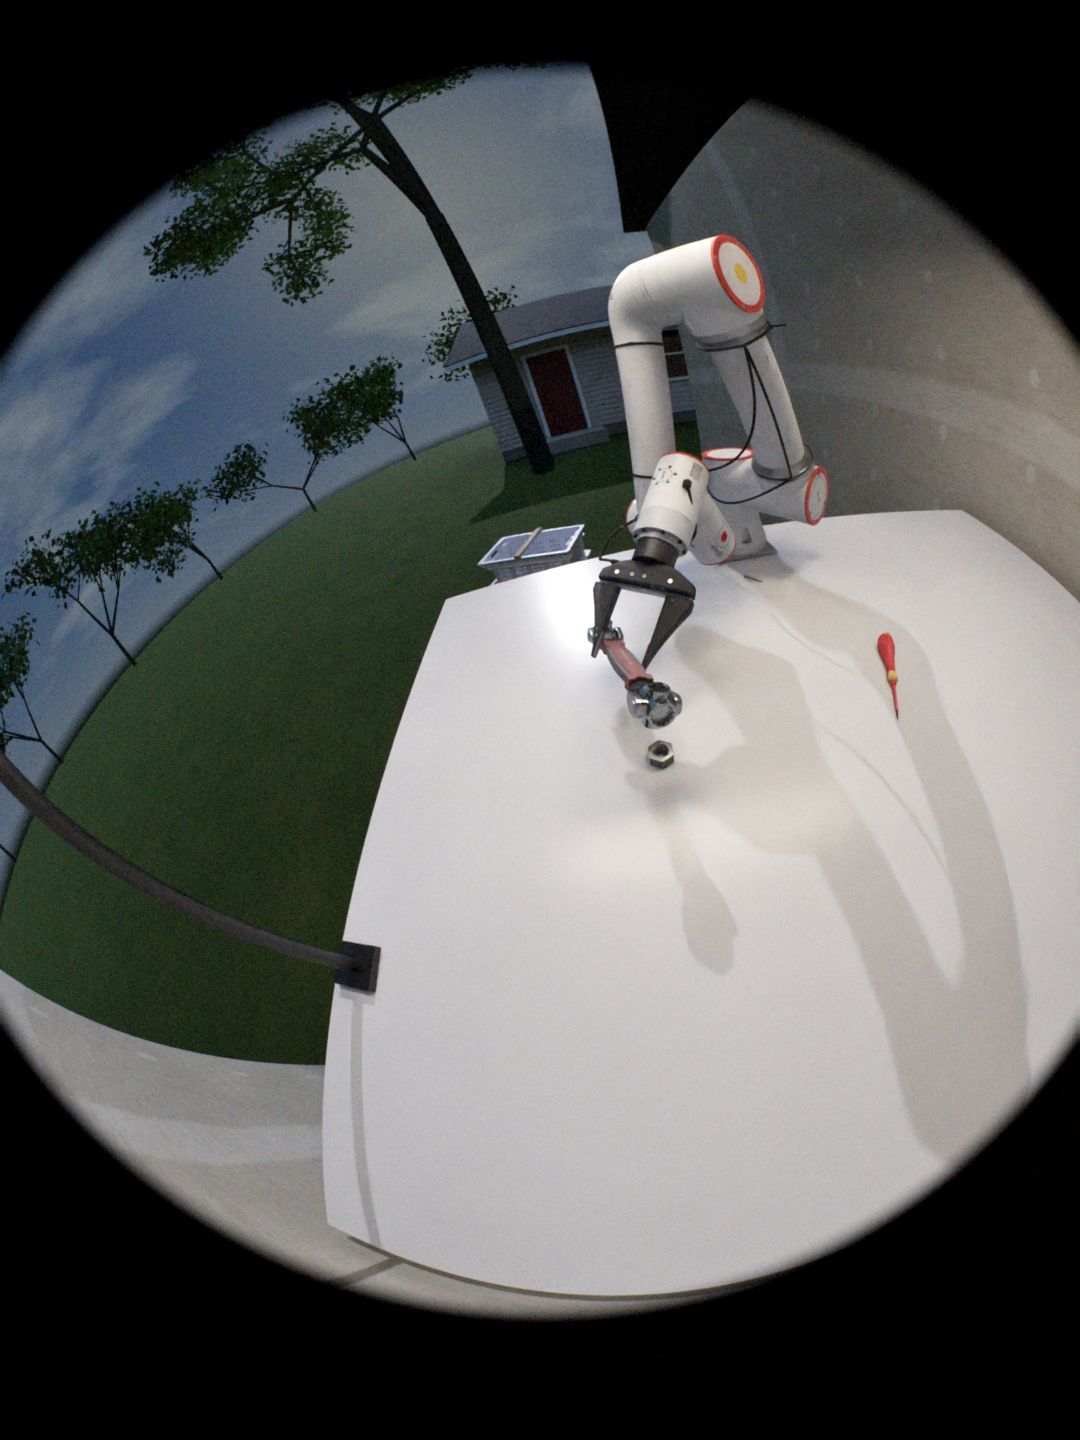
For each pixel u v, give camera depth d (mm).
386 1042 271
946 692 346
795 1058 172
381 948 360
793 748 396
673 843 369
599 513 3591
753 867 321
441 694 675
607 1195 112
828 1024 182
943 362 402
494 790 490
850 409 1021
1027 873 145
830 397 1108
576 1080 219
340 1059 254
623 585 478
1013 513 434
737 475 590
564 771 480
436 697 673
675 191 826
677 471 430
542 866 395
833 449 1289
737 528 679
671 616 433
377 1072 242
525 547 2300
